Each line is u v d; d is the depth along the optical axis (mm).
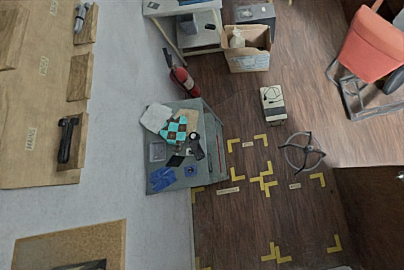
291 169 1797
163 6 1402
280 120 1729
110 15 1046
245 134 1892
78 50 788
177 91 1847
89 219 727
